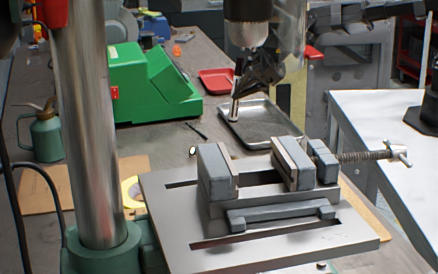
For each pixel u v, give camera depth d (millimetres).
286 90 2632
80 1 445
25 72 1698
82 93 484
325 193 603
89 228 555
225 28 2496
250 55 2588
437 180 1156
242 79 1096
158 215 597
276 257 534
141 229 601
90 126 501
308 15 1039
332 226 577
